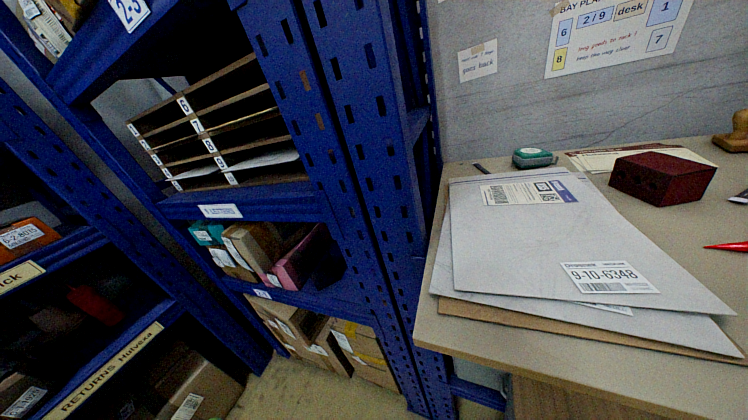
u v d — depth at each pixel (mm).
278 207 420
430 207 603
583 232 275
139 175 624
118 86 945
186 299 794
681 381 160
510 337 212
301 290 650
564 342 197
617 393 163
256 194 455
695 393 153
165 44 497
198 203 538
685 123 470
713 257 225
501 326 222
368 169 290
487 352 206
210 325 866
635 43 436
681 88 446
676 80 443
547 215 317
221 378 925
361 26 205
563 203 330
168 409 767
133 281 929
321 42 226
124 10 299
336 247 789
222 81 421
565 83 507
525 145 605
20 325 720
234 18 449
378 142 263
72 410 563
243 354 985
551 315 211
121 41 335
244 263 572
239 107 544
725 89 426
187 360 909
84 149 854
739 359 159
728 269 212
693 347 167
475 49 532
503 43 509
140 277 965
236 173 530
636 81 464
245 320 1379
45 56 491
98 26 338
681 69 433
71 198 574
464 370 532
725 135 368
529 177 414
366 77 228
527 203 350
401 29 429
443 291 264
